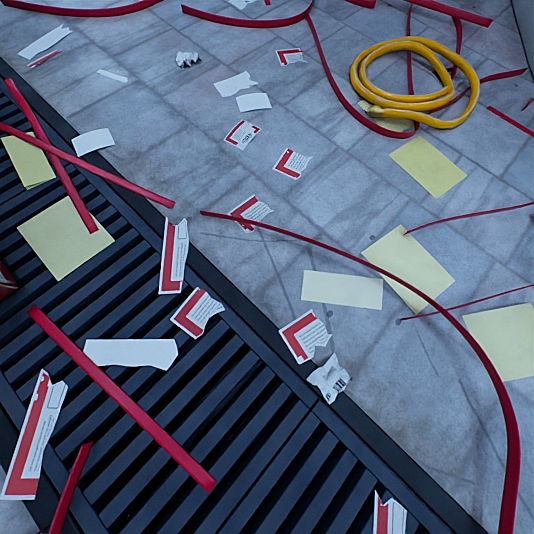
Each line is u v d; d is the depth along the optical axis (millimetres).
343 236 319
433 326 284
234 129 369
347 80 427
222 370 373
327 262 305
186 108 383
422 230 329
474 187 359
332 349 269
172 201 319
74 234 299
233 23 460
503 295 302
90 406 250
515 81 452
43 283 278
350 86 422
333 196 340
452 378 266
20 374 245
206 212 308
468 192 356
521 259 322
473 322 286
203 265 295
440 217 338
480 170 372
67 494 209
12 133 343
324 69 433
